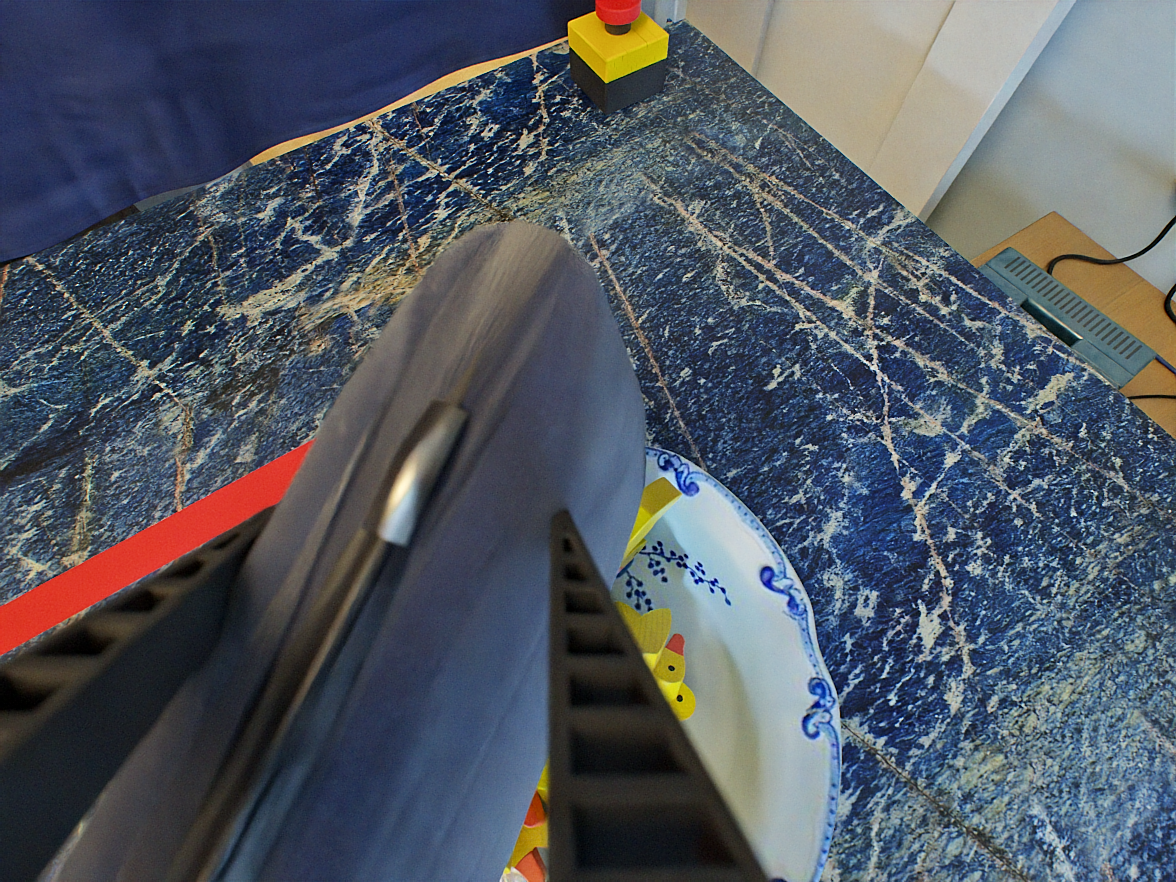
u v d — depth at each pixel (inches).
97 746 2.78
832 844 11.94
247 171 20.82
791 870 10.03
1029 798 12.19
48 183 18.32
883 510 14.92
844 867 11.77
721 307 17.76
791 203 19.51
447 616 3.97
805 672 11.37
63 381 17.21
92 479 15.84
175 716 3.64
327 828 3.51
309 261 18.95
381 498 3.86
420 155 20.95
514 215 19.59
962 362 16.73
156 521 15.28
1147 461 15.31
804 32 34.25
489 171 20.52
